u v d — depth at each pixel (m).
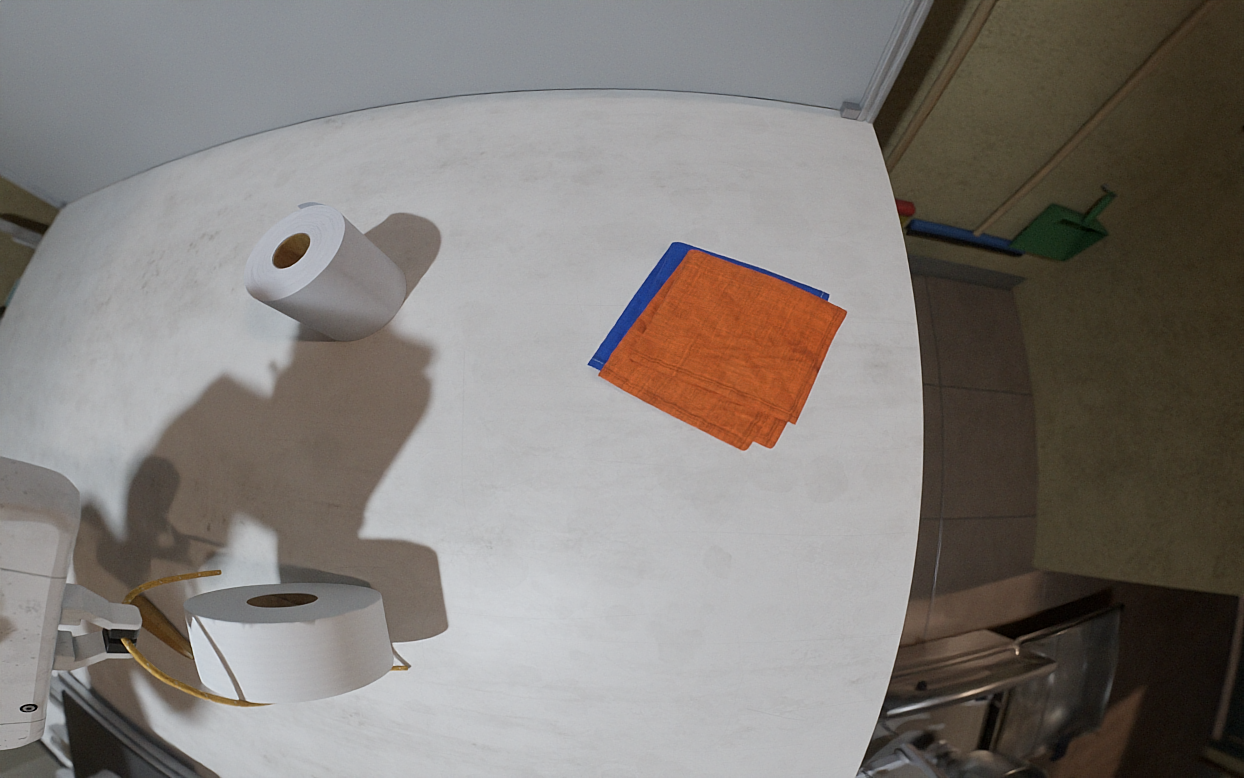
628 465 0.311
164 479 0.319
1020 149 0.646
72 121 0.319
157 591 0.281
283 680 0.157
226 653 0.150
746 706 0.251
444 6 0.309
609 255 0.363
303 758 0.231
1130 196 0.626
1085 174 0.632
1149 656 0.757
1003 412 1.103
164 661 0.255
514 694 0.261
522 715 0.255
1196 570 0.422
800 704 0.249
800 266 0.353
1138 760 0.589
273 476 0.318
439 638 0.275
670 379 0.323
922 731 0.732
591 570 0.289
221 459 0.324
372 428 0.327
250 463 0.322
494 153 0.412
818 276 0.350
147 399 0.349
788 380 0.316
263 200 0.424
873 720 0.238
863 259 0.354
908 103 0.629
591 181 0.391
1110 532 0.704
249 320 0.368
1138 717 0.670
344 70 0.387
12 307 0.460
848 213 0.370
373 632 0.222
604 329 0.343
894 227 0.364
